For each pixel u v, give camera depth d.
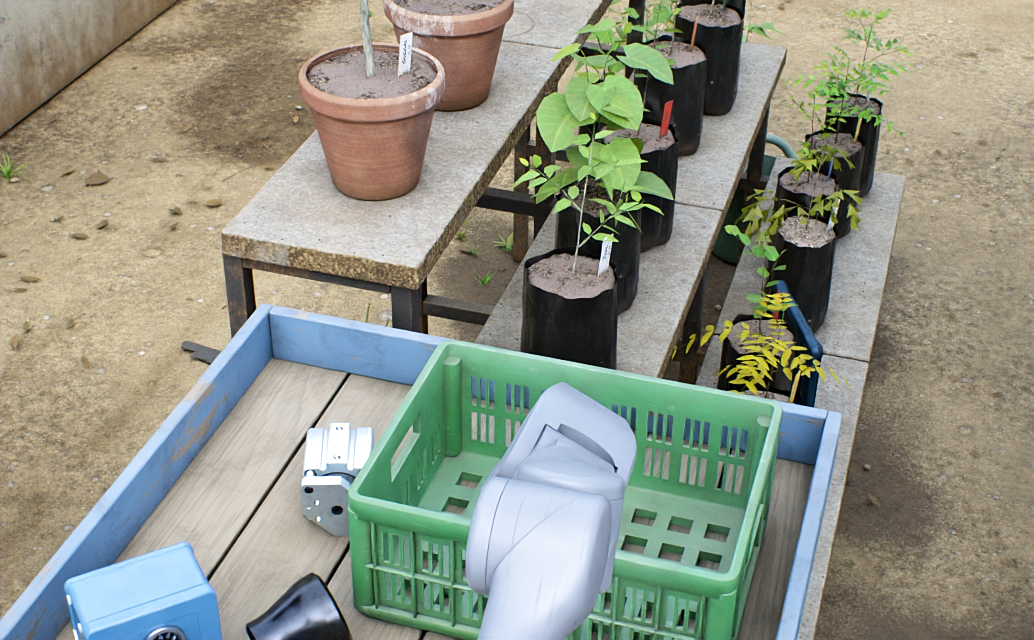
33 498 2.935
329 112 2.019
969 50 4.765
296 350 1.992
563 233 2.293
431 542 1.531
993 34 4.874
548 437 1.036
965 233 3.827
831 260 2.708
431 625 1.586
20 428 3.106
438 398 1.756
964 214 3.905
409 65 2.084
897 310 3.524
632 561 1.455
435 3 2.297
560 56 2.165
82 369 3.283
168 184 3.966
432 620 1.586
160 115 4.298
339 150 2.073
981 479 3.022
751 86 3.065
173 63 4.584
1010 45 4.805
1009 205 3.947
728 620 1.463
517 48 2.567
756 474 1.565
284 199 2.125
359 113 2.006
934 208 3.928
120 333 3.399
